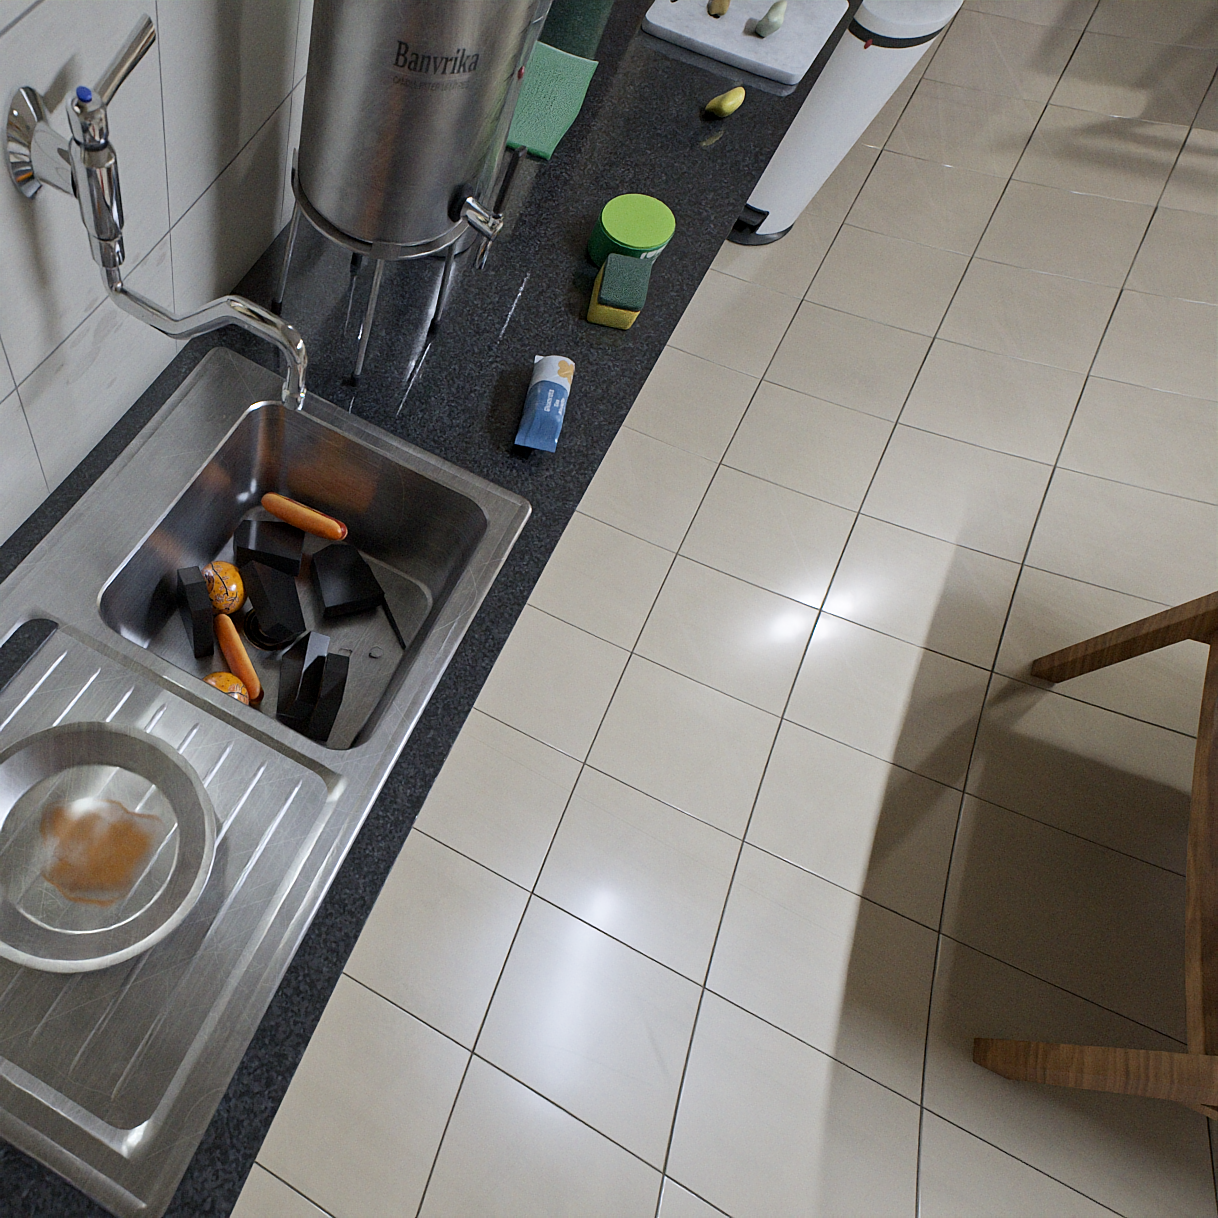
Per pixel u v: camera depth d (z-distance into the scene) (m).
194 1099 0.592
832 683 1.912
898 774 1.819
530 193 1.139
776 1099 1.485
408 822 0.714
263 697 0.947
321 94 0.756
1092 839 1.793
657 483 2.146
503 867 1.615
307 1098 1.381
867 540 2.115
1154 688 1.976
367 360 0.978
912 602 2.038
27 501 0.799
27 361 0.700
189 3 0.708
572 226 1.119
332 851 0.690
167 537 0.871
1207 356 2.455
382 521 1.000
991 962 1.650
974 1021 1.595
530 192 1.140
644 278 1.036
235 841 0.691
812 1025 1.552
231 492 0.987
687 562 2.036
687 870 1.661
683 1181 1.406
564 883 1.615
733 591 2.009
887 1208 1.437
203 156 0.814
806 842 1.721
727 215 1.151
